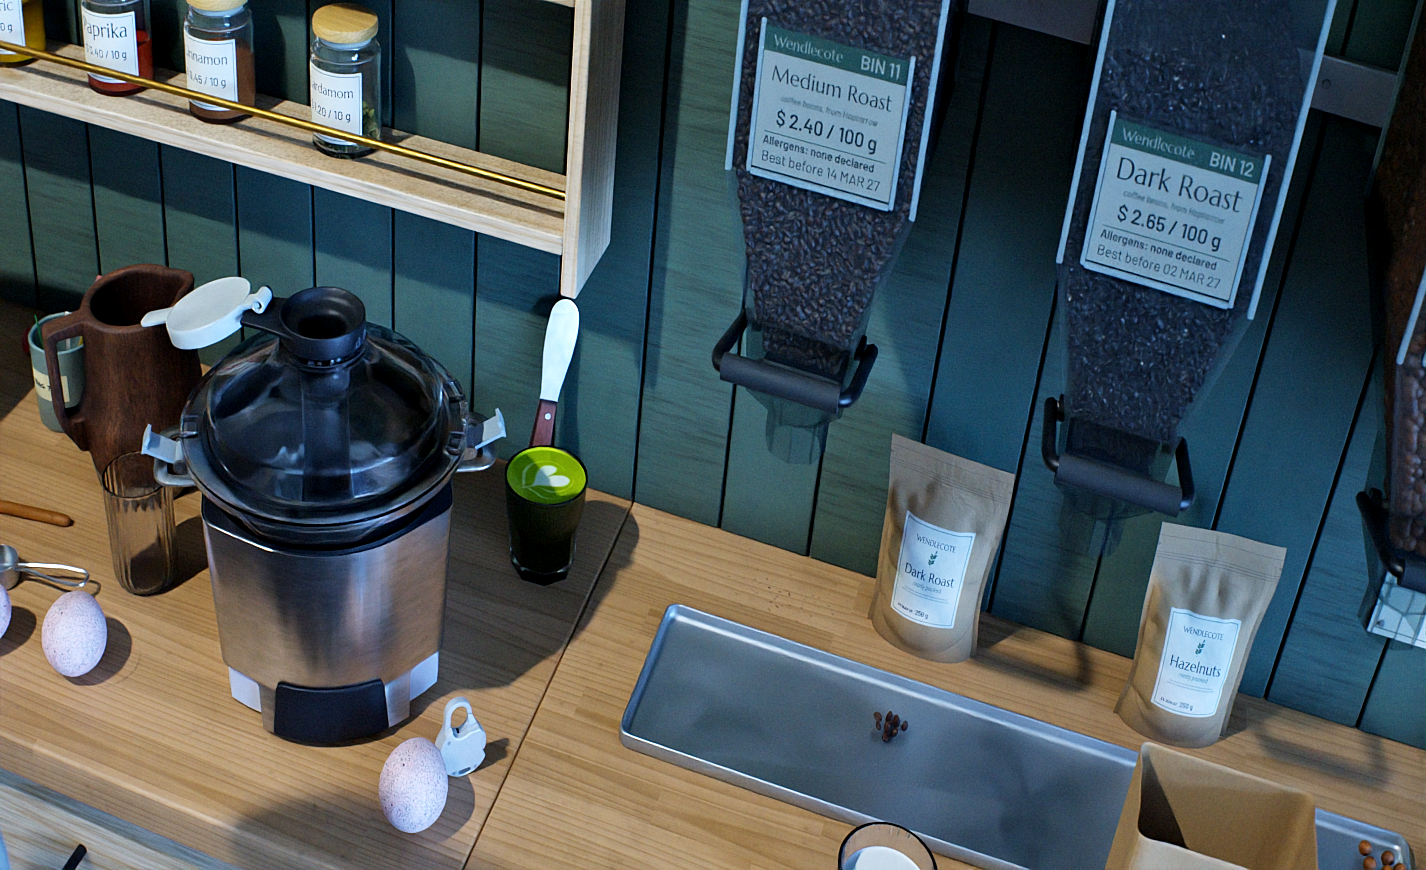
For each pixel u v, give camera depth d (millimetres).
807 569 1615
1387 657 1480
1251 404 1410
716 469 1610
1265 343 1387
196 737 1343
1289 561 1467
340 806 1308
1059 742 1463
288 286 1666
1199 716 1456
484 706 1416
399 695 1372
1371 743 1516
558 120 1487
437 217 1447
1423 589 1054
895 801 1385
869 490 1569
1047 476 1503
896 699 1483
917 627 1513
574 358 1601
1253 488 1445
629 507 1657
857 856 1223
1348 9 1234
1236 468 1441
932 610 1501
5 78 1533
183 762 1320
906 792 1395
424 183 1465
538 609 1521
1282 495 1439
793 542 1623
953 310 1456
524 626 1500
